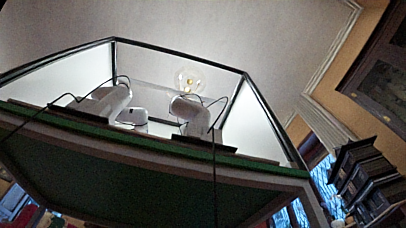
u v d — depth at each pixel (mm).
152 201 488
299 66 2348
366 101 1265
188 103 587
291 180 372
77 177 420
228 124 1275
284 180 366
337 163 1220
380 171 861
